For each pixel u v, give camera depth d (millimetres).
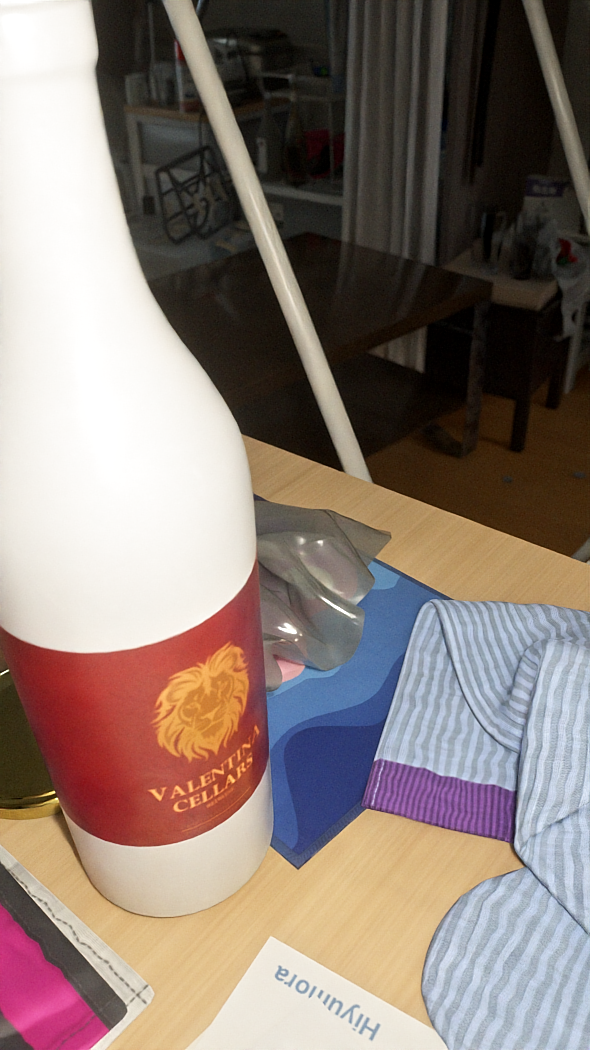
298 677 415
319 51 3243
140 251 2595
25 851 344
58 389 209
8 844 347
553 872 317
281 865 336
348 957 305
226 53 3014
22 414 211
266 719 306
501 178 2670
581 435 2350
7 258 200
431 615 435
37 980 299
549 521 2024
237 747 283
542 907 313
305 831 345
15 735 377
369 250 2258
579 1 2634
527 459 2255
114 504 215
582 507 2068
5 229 196
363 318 1879
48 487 213
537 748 334
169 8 623
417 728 382
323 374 693
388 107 2358
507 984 290
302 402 2188
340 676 415
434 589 467
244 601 258
